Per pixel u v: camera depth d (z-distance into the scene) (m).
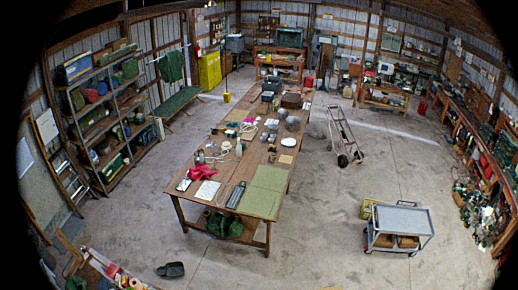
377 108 6.864
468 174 4.539
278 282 2.793
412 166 4.718
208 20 6.901
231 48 8.271
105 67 3.057
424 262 2.909
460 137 5.030
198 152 3.335
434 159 4.955
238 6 8.403
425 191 4.114
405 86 6.324
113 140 3.992
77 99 2.753
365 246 3.219
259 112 4.345
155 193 3.869
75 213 3.265
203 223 3.150
